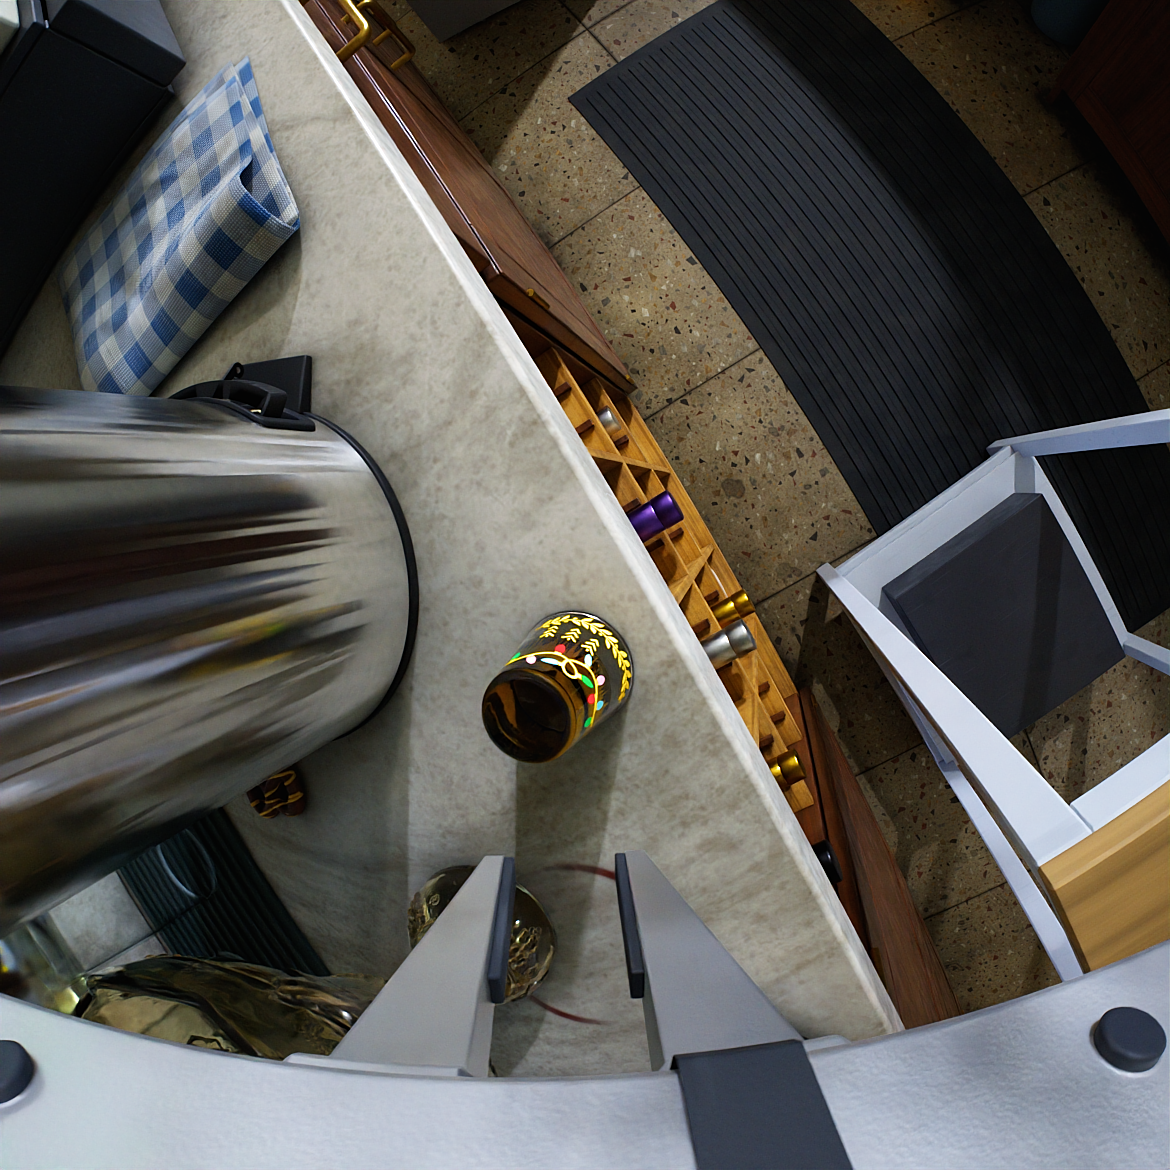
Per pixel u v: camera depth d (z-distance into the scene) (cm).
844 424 100.8
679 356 107.1
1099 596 79.2
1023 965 104.7
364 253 25.1
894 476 99.7
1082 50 60.0
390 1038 6.4
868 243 93.6
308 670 20.3
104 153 26.9
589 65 100.9
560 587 25.0
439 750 28.0
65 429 13.2
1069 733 96.6
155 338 27.9
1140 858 16.0
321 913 32.7
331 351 26.3
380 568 24.3
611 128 102.2
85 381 30.0
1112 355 83.9
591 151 104.3
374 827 30.1
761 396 104.3
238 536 17.3
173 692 14.4
